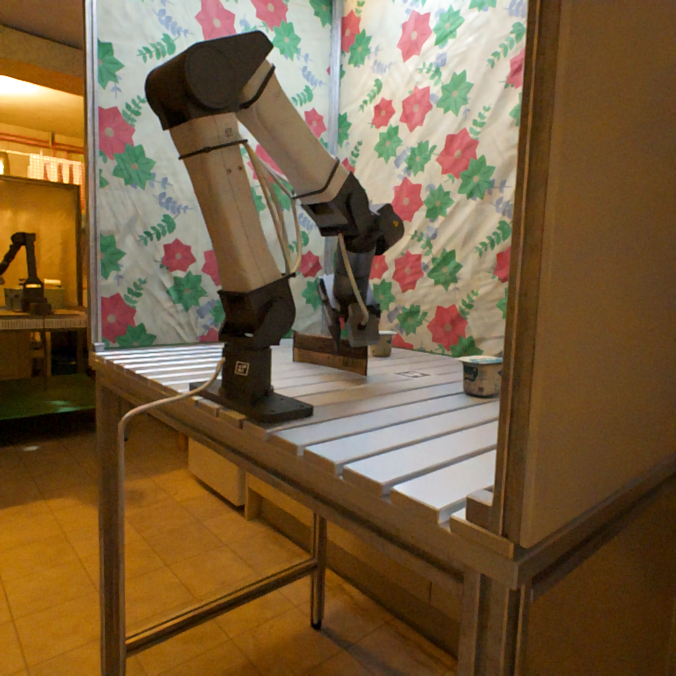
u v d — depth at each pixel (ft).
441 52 3.518
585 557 1.301
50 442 9.682
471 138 3.363
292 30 4.044
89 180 3.110
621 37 1.001
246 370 1.931
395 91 3.858
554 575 1.181
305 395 2.220
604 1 0.935
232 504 7.293
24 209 11.714
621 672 3.189
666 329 1.391
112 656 3.463
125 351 3.280
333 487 1.398
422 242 3.719
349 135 4.272
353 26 4.179
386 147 3.953
